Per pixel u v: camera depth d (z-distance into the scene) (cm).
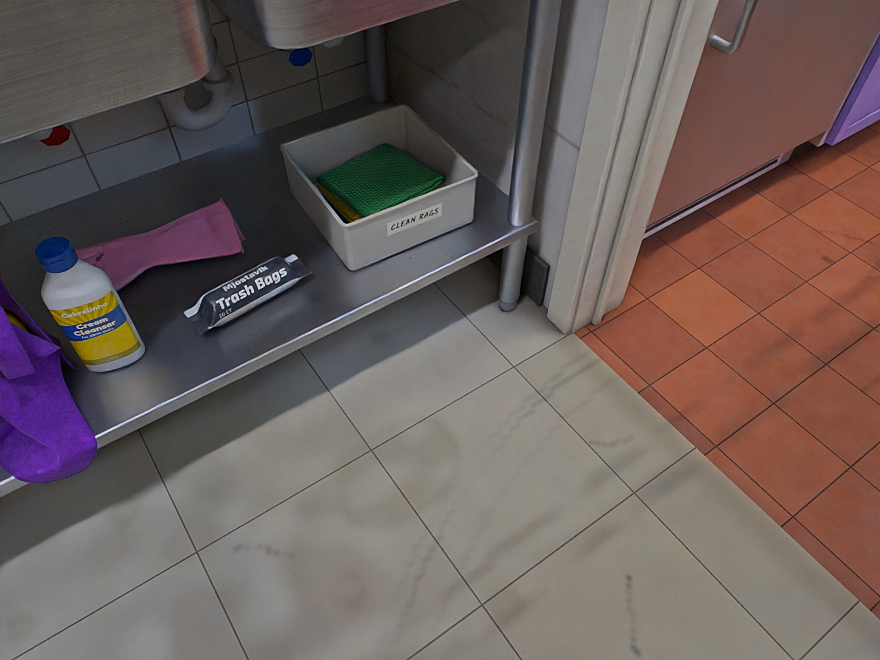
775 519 105.2
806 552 101.8
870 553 101.8
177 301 103.5
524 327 130.1
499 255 137.3
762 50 110.8
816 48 121.2
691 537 103.2
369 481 108.9
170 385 93.5
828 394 120.4
